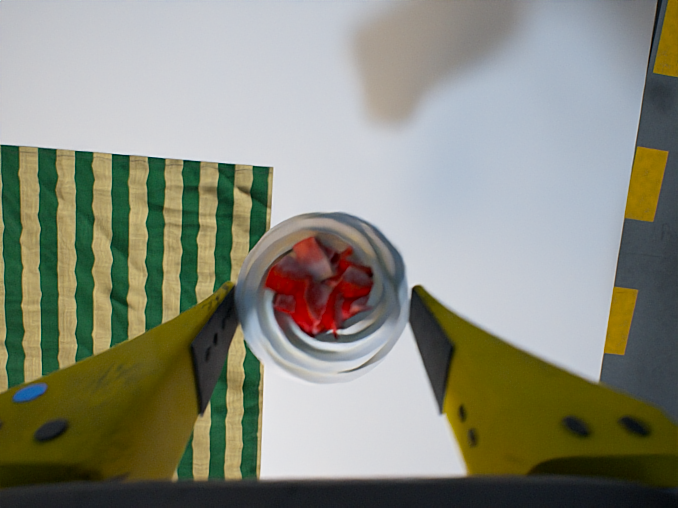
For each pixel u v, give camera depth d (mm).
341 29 329
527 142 354
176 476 364
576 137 357
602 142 360
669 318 1311
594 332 382
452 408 94
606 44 349
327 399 368
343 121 339
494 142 351
